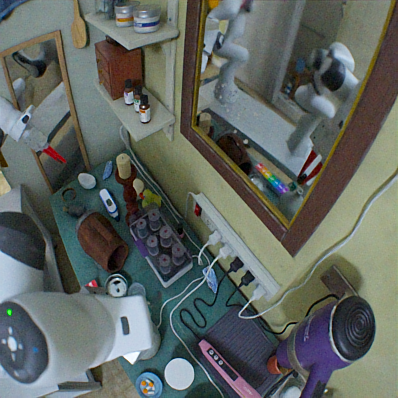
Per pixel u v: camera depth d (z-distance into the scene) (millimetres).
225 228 671
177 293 766
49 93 862
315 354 278
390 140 235
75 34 683
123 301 279
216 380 626
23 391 590
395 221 267
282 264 555
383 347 346
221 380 624
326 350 258
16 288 196
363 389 434
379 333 350
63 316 179
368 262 336
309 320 325
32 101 859
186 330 705
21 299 152
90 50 784
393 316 310
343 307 262
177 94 612
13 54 655
